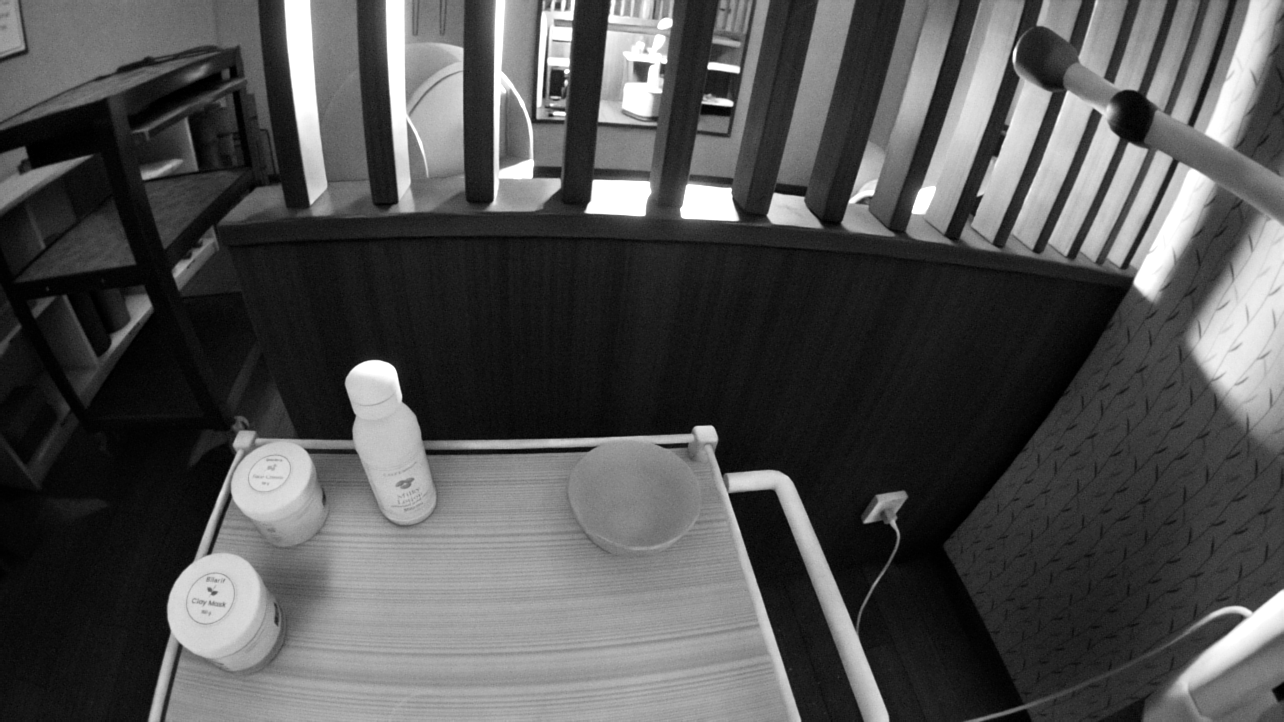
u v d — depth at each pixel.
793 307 0.674
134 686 0.695
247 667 0.256
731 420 0.795
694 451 0.480
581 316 0.627
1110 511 0.778
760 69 0.523
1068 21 0.474
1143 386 0.722
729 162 3.404
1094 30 0.509
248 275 0.501
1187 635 0.555
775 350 0.717
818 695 1.006
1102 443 0.813
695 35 0.452
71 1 1.015
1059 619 0.860
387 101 0.438
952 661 1.072
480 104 0.461
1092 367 0.844
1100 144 0.623
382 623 0.319
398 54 0.441
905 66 3.084
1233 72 0.457
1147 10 0.472
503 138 1.021
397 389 0.326
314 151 0.479
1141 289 0.722
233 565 0.274
